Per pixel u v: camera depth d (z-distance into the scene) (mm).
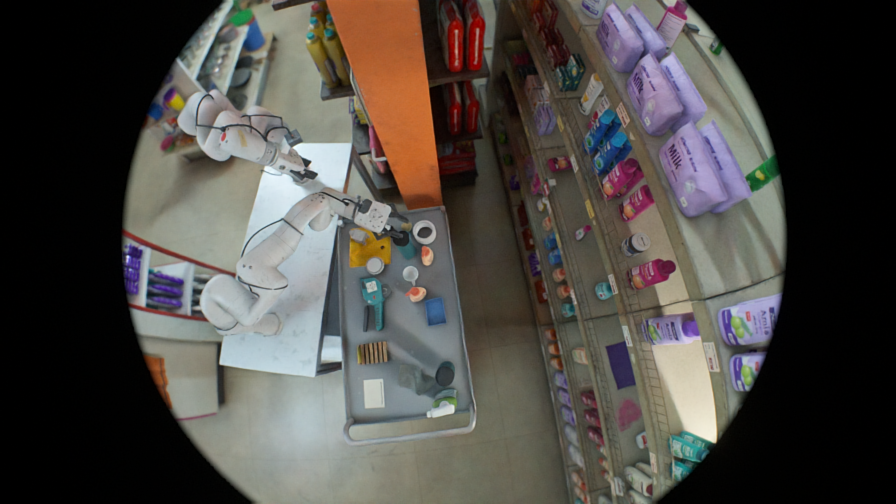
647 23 702
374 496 1679
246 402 1868
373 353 1155
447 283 1262
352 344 1184
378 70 747
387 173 2275
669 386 793
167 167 2552
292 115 2689
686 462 681
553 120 1403
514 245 2222
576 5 873
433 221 1358
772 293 552
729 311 511
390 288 1222
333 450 1775
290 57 2980
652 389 793
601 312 1209
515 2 1375
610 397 1041
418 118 946
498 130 2306
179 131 2157
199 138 744
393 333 1197
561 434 1638
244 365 1159
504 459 1750
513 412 1846
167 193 2449
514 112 1942
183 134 2161
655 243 941
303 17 3236
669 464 715
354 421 1086
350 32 630
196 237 2290
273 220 1380
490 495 1677
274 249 777
